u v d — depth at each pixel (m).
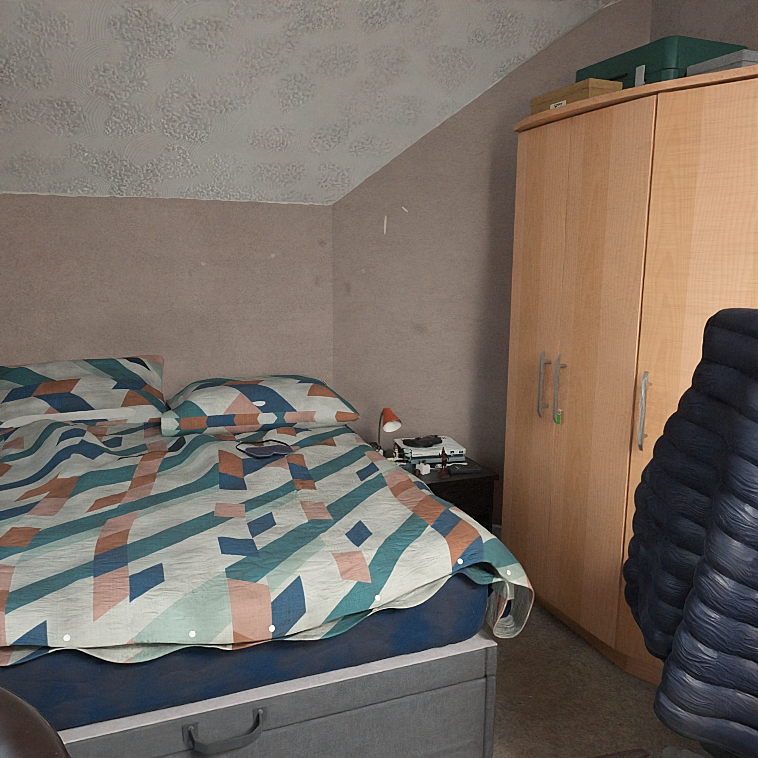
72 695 1.393
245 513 1.856
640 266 2.060
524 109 2.989
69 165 2.854
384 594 1.556
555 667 2.316
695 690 1.157
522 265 2.622
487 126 3.061
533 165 2.516
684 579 1.311
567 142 2.323
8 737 0.981
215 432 2.647
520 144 2.597
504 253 3.119
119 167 2.923
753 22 2.328
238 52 2.609
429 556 1.647
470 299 3.214
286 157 3.094
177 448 2.413
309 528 1.760
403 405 3.432
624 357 2.141
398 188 3.266
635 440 2.130
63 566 1.533
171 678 1.468
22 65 2.453
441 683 1.721
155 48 2.517
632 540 1.499
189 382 3.297
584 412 2.322
